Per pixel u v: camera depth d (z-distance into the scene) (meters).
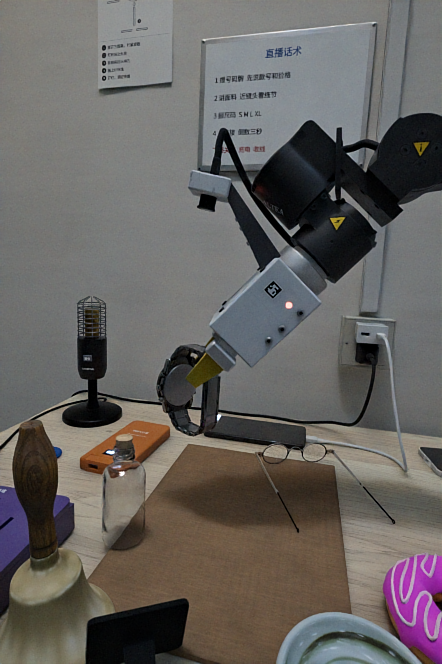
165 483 0.452
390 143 0.292
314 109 0.629
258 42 0.634
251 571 0.324
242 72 0.647
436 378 0.650
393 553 0.359
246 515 0.399
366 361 0.605
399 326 0.652
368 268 0.634
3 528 0.319
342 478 0.490
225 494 0.435
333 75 0.615
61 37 0.722
